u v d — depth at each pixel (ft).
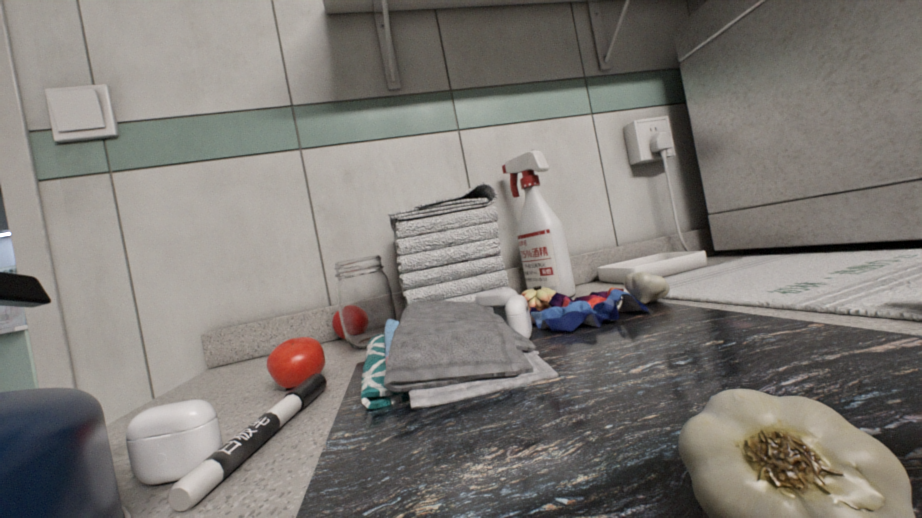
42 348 1.656
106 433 0.535
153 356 1.759
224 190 1.851
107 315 1.728
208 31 1.866
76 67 1.743
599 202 2.274
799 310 0.943
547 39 2.247
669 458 0.461
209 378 1.529
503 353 0.860
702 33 2.014
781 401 0.337
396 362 0.839
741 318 0.953
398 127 2.041
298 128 1.934
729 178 2.019
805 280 1.185
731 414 0.345
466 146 2.116
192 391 1.354
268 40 1.922
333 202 1.955
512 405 0.701
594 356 0.883
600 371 0.783
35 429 0.405
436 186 2.071
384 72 2.038
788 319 0.878
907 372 0.551
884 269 1.132
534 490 0.451
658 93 2.393
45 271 1.670
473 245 1.517
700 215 2.420
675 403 0.592
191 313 1.799
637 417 0.572
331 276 1.938
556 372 0.809
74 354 1.696
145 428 0.649
